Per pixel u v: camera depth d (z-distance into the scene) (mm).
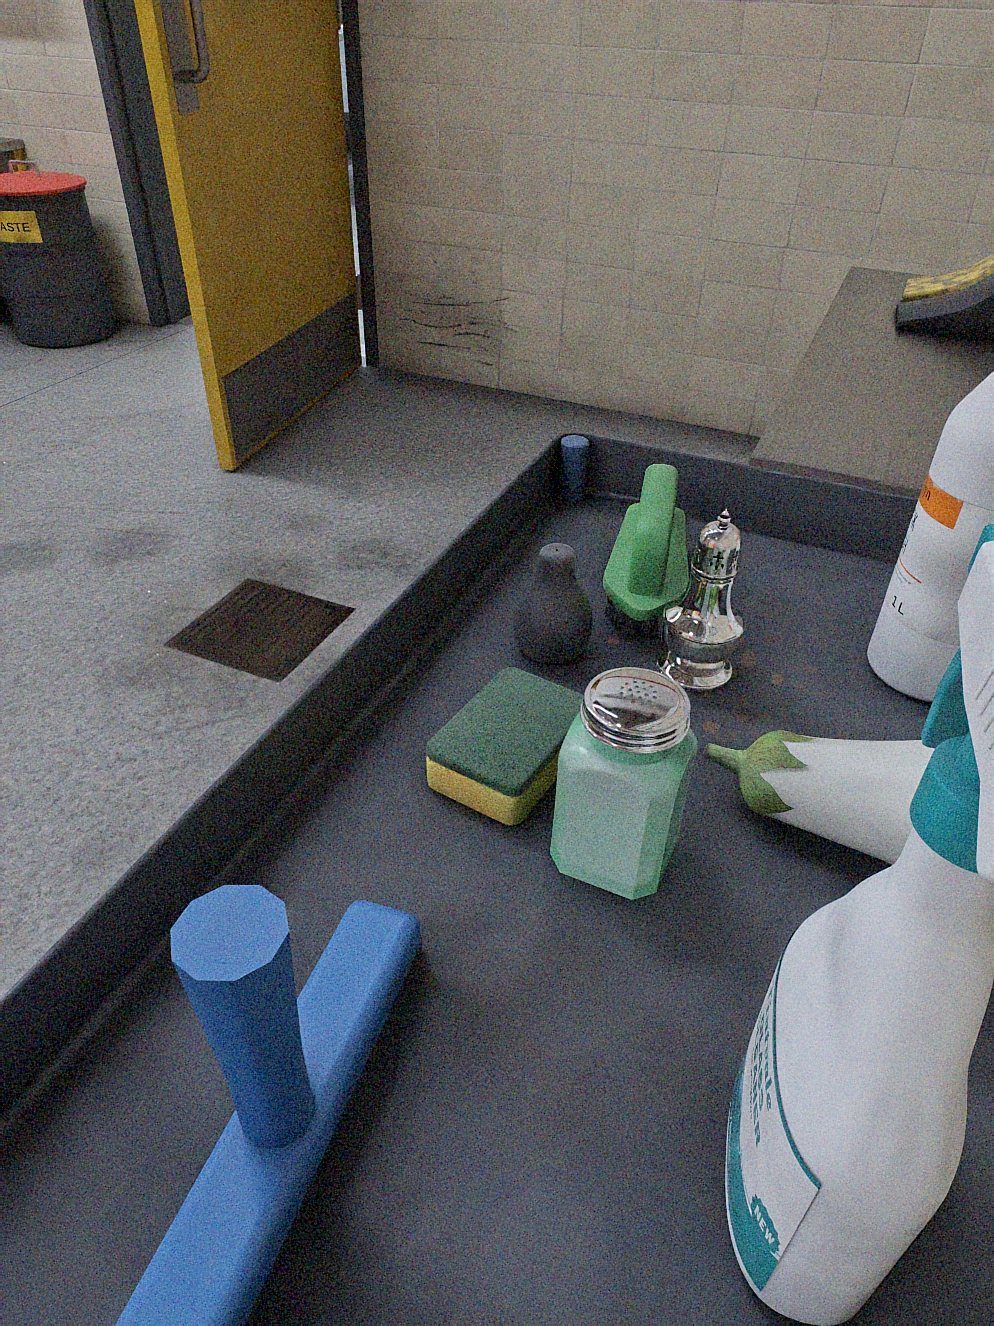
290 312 2699
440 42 2589
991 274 1308
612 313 2822
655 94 2442
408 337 3164
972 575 233
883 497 728
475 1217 346
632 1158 365
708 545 553
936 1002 243
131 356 3309
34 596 2040
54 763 1616
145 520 2332
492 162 2716
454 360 3140
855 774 466
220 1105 378
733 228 2547
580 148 2594
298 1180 326
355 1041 366
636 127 2505
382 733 565
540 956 439
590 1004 419
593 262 2758
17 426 2786
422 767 542
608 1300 325
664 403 2915
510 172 2711
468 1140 369
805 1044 278
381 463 2635
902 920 245
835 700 601
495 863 484
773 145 2396
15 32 3129
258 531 2300
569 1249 338
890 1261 280
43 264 3178
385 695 594
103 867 1432
